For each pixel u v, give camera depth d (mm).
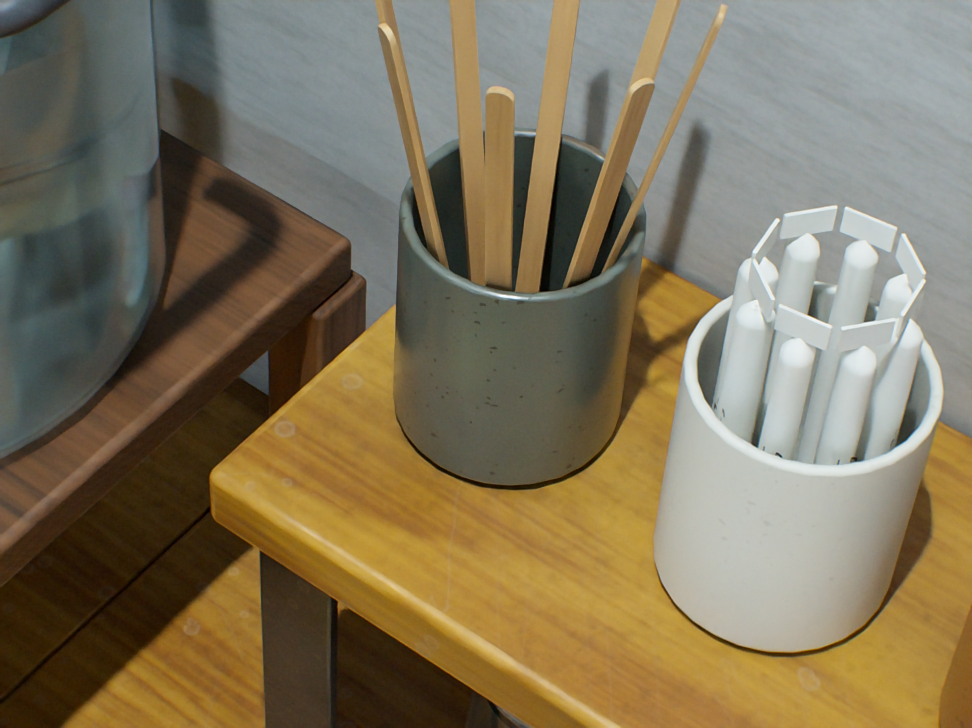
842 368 521
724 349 556
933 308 618
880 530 555
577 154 595
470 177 595
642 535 606
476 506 610
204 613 784
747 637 579
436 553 599
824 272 634
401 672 773
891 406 539
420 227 597
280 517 605
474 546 601
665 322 654
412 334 589
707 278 664
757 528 549
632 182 586
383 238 746
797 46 591
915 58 571
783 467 531
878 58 578
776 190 627
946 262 605
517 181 607
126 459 662
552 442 601
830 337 558
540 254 612
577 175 600
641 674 579
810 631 576
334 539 600
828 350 561
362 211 745
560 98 585
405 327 592
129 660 771
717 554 563
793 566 556
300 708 684
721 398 547
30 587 787
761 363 536
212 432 833
